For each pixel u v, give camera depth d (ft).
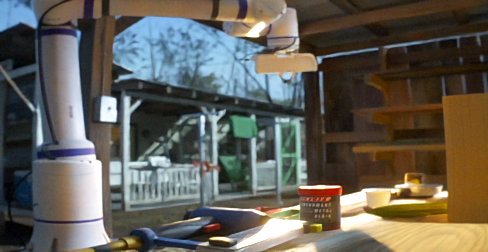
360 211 3.277
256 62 4.687
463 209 2.440
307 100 10.730
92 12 3.505
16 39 11.331
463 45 9.127
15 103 13.132
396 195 4.399
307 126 10.666
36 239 2.921
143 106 31.858
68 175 2.976
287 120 35.144
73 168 3.001
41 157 3.584
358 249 1.601
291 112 34.434
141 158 36.780
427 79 9.527
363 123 10.262
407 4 7.987
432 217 2.757
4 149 14.871
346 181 9.583
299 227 2.065
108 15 3.616
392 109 8.508
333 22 8.626
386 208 2.861
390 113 8.897
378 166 9.964
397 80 9.905
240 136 19.833
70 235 2.913
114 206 22.443
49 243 2.863
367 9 8.336
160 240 1.863
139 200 21.565
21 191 12.989
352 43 10.436
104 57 5.388
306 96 10.754
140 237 1.891
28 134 15.462
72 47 3.813
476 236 1.688
